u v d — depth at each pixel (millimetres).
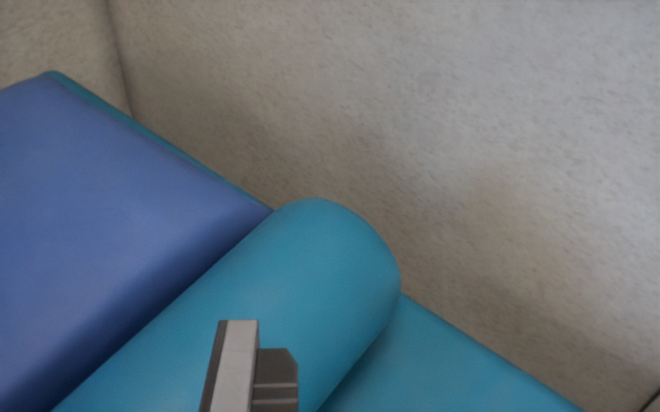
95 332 556
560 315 830
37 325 539
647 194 649
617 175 658
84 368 555
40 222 603
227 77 988
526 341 904
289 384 102
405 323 668
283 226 562
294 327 501
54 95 744
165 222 620
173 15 984
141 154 680
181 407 446
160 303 605
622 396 845
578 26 593
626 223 685
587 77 617
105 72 1159
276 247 542
